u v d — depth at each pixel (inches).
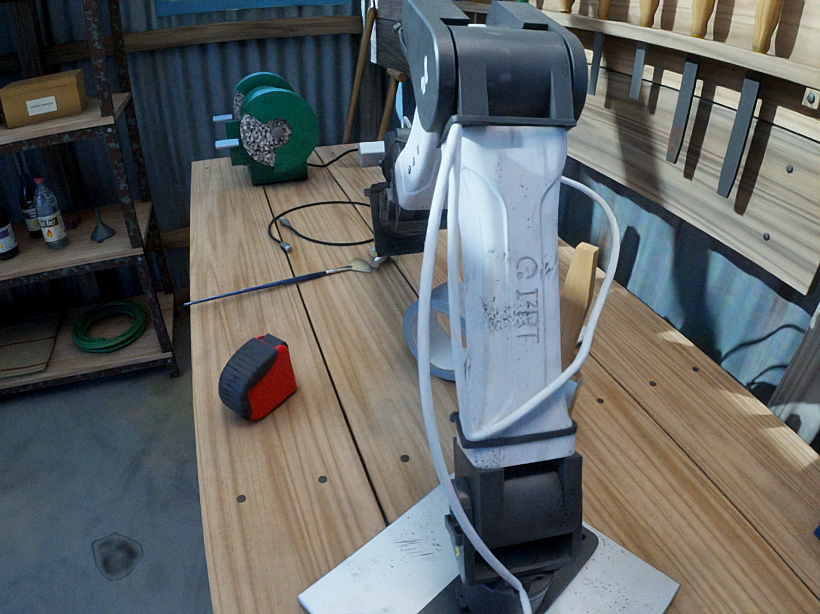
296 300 29.59
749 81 20.25
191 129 76.39
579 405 23.01
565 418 11.83
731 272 28.63
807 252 20.53
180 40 66.84
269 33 70.94
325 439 21.01
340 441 20.95
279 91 38.54
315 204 41.23
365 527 17.63
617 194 37.43
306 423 21.71
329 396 23.14
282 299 29.64
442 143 12.32
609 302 30.39
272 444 20.65
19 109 50.73
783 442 20.85
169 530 53.03
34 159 69.31
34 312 82.00
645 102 28.25
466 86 10.42
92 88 67.54
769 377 26.67
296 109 39.80
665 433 21.54
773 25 18.27
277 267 32.71
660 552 16.67
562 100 10.82
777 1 17.65
